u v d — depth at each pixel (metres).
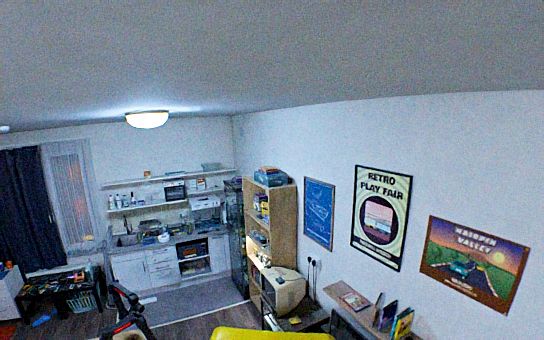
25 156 2.691
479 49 0.373
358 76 0.735
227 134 3.997
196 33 0.346
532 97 0.708
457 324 1.057
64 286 2.737
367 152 1.560
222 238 3.657
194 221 3.960
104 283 3.334
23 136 2.709
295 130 2.321
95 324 2.693
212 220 4.015
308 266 2.394
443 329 1.130
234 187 2.988
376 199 1.533
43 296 2.547
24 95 0.602
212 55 0.475
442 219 1.130
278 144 2.662
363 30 0.345
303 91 1.127
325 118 1.902
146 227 3.370
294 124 2.322
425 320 1.238
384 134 1.416
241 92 1.098
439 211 1.145
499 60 0.421
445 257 1.123
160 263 3.307
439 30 0.314
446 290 1.121
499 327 0.861
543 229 0.716
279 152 2.664
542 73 0.464
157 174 3.630
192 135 3.756
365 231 1.650
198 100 1.336
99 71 0.494
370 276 1.639
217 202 3.707
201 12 0.276
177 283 3.535
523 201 0.782
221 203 4.168
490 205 0.909
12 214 2.699
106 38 0.316
